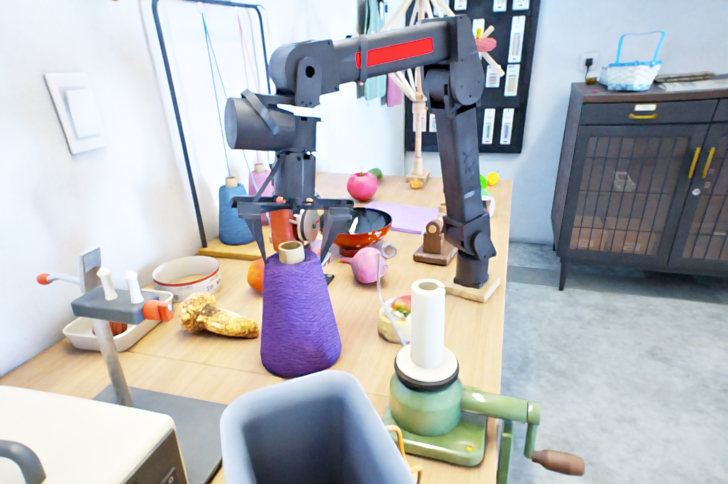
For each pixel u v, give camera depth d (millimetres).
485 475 525
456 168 756
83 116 788
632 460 1595
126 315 509
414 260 1025
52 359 750
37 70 731
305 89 572
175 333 802
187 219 1076
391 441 389
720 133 2102
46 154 750
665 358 2073
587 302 2509
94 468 408
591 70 2732
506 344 2186
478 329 782
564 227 2447
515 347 2164
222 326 761
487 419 599
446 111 710
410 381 532
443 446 536
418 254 1016
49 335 783
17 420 466
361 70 608
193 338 786
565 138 2756
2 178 695
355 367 700
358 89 2151
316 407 469
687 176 2198
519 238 3254
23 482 402
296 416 463
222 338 782
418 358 539
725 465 1593
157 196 980
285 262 650
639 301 2505
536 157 3005
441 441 542
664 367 2019
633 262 2422
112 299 528
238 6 1135
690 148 2151
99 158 839
